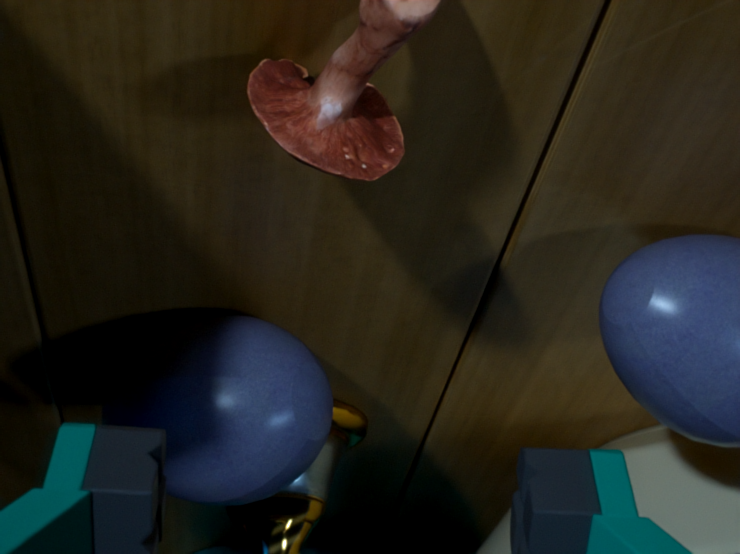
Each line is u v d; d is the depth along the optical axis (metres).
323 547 0.741
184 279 0.479
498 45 0.365
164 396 0.473
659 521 0.541
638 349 0.431
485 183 0.428
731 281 0.429
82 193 0.425
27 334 0.514
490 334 0.528
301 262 0.470
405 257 0.470
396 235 0.456
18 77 0.371
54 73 0.369
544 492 0.217
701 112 0.397
